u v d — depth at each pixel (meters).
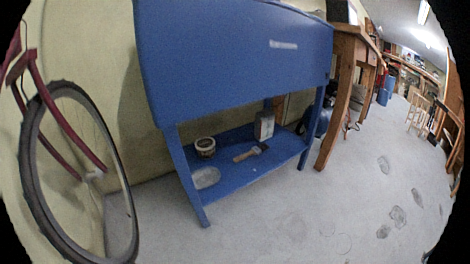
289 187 0.801
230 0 0.233
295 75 0.436
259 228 0.610
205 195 0.564
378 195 0.575
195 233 0.598
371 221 0.458
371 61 0.668
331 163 0.913
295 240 0.525
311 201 0.694
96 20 0.342
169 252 0.498
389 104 1.981
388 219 0.401
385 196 0.542
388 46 2.683
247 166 0.692
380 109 1.722
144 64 0.223
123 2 0.373
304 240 0.514
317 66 0.481
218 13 0.240
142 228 0.588
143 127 0.731
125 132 0.683
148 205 0.720
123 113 0.637
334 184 0.757
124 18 0.424
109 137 0.554
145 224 0.612
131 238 0.364
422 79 1.692
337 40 0.500
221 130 1.024
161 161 0.885
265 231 0.592
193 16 0.221
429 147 0.644
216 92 0.327
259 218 0.657
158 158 0.864
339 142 1.104
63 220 0.240
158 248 0.507
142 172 0.841
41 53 0.187
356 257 0.331
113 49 0.471
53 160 0.319
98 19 0.346
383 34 2.161
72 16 0.235
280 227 0.599
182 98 0.293
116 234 0.518
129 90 0.608
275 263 0.445
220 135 0.925
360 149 0.985
